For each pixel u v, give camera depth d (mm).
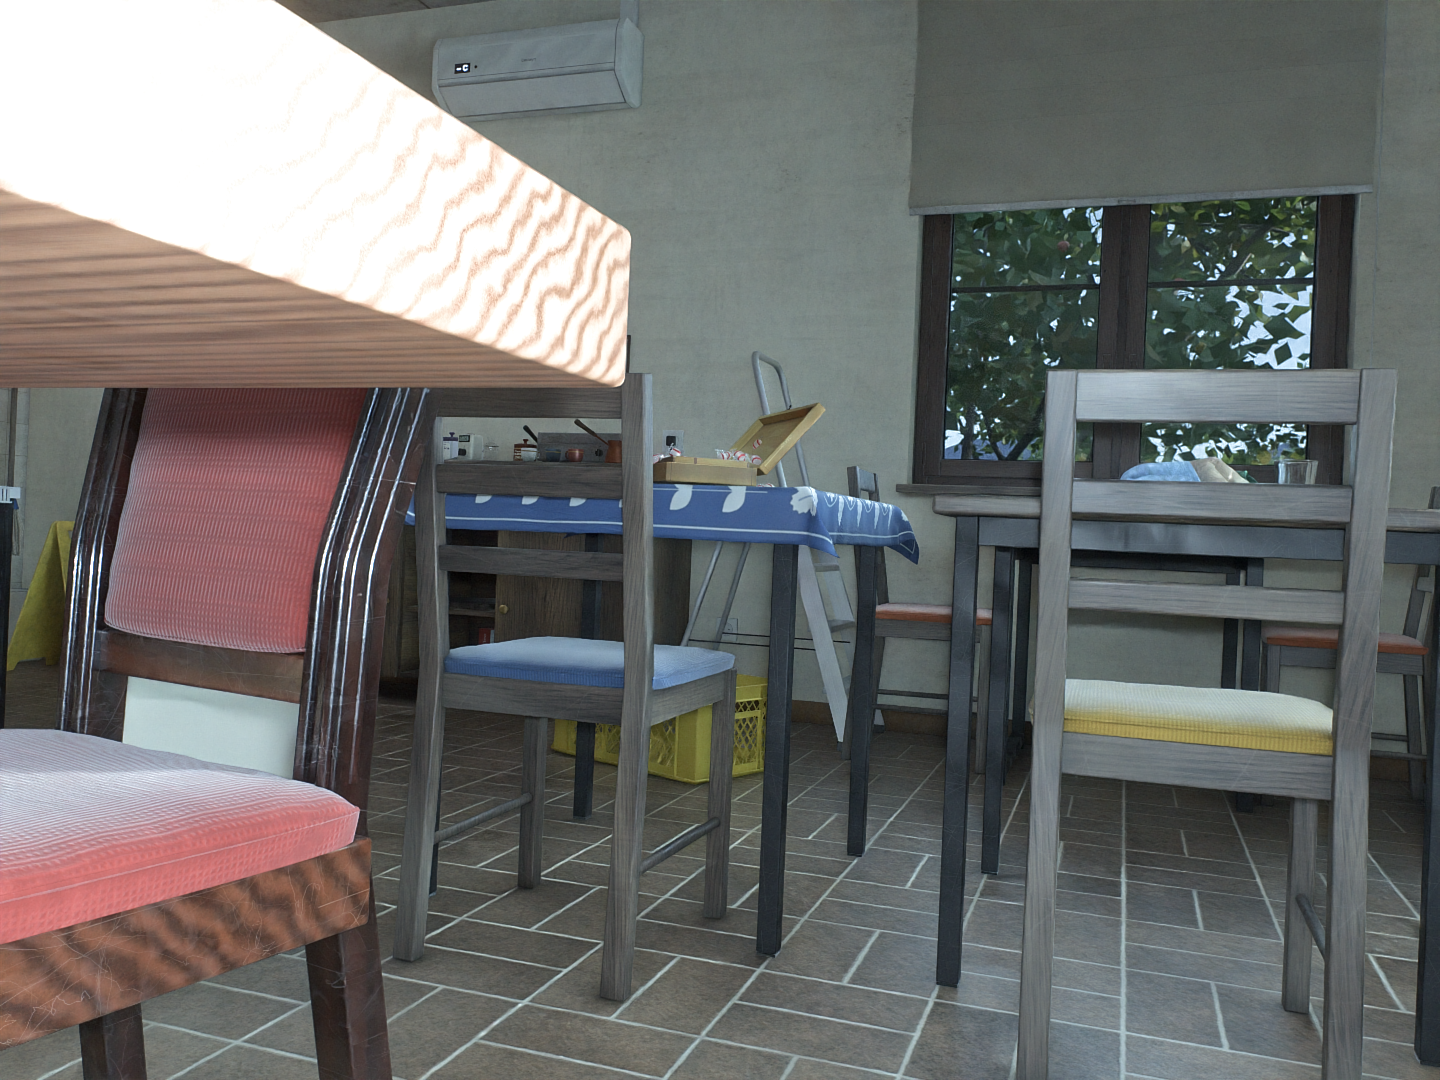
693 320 4421
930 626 3493
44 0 149
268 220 189
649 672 1702
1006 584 2387
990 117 4047
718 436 4381
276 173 191
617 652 1920
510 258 263
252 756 1932
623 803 1689
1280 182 3739
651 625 1702
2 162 145
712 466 2094
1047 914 1473
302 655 925
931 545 4111
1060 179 3965
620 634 3952
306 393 976
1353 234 3776
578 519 1947
